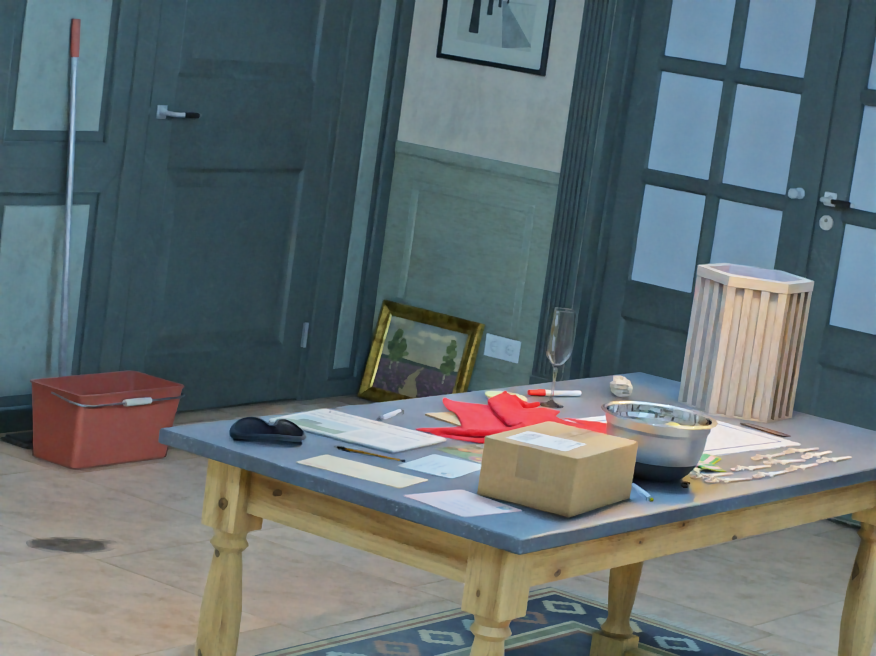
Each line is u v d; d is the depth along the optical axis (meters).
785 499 5.243
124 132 8.202
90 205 8.166
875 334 8.380
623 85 8.840
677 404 5.752
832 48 8.383
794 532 8.155
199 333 8.709
